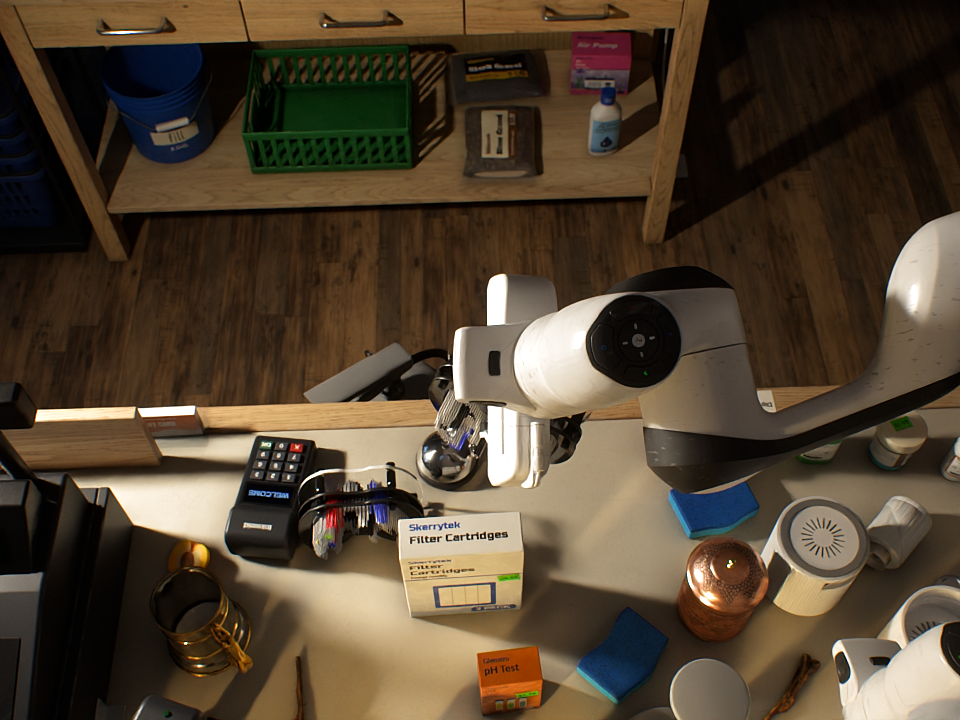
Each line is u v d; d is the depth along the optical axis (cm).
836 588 130.0
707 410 86.4
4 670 116.6
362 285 279.7
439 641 135.9
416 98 288.1
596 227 289.4
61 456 146.5
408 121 264.1
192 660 131.6
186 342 270.6
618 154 276.4
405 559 122.7
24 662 117.0
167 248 287.1
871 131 307.5
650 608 138.0
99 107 301.6
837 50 325.9
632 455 149.9
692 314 84.9
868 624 136.5
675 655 134.7
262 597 139.3
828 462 149.0
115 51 266.3
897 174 298.6
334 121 283.1
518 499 146.5
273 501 141.6
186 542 140.1
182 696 132.5
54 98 237.8
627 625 134.0
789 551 129.5
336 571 141.1
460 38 296.9
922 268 85.7
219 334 271.8
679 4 222.6
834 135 306.8
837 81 318.6
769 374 263.7
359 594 139.4
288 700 132.1
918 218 289.9
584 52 278.0
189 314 275.3
